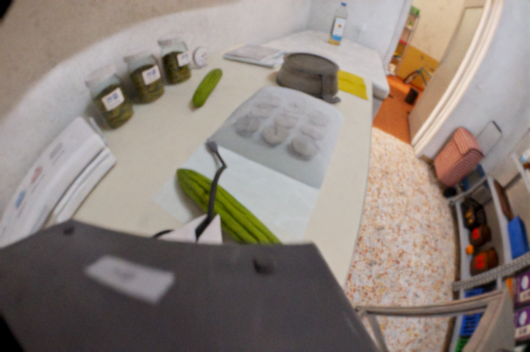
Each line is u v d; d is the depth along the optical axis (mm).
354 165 281
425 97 1738
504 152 811
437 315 291
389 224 1145
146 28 292
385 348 518
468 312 185
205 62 475
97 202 188
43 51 87
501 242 608
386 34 1039
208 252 53
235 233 169
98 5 144
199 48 422
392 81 3184
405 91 2964
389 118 2075
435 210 1242
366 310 676
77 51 164
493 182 769
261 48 567
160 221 193
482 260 634
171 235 98
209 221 136
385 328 685
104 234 50
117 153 248
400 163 1563
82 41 163
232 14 533
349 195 244
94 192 196
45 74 116
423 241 1056
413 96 2395
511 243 405
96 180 197
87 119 262
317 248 57
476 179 1218
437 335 556
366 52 961
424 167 1579
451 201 1300
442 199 1328
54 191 122
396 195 1315
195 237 115
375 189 1334
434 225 1145
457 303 246
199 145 275
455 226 1136
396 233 1101
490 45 474
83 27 146
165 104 342
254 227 168
